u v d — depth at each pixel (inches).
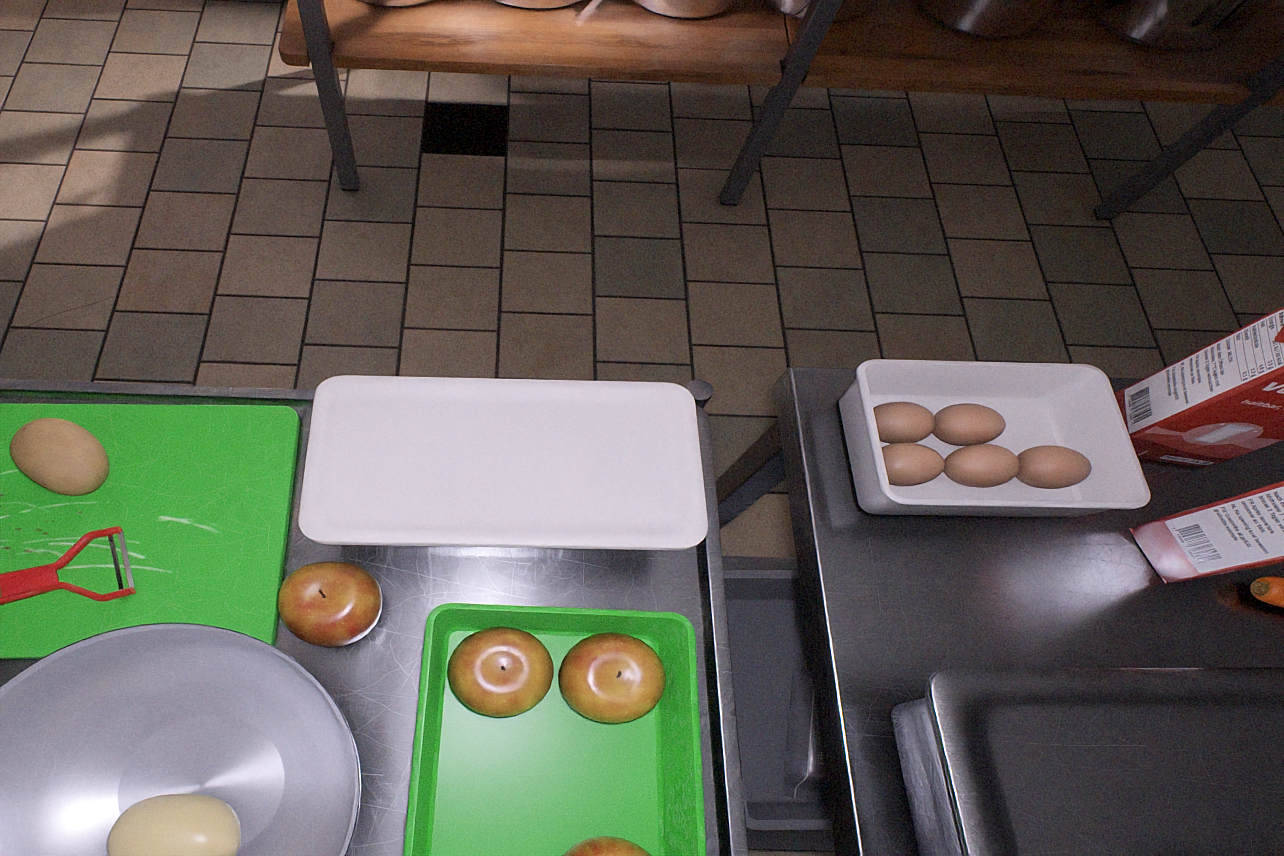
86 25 82.45
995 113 80.81
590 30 60.76
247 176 74.24
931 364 25.04
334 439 22.37
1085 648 23.61
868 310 69.69
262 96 78.84
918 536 25.00
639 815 21.56
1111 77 60.21
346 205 73.07
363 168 75.08
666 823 21.27
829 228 73.60
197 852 19.14
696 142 77.82
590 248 71.76
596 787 21.84
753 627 48.28
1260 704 19.27
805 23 55.65
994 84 59.65
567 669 21.13
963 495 25.55
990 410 25.08
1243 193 77.05
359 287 69.14
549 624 22.77
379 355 66.21
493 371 65.86
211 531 24.26
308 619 21.23
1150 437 24.92
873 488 24.14
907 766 21.50
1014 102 81.59
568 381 23.25
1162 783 18.43
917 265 72.02
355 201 73.30
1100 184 77.00
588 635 23.62
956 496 25.53
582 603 24.15
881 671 23.14
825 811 41.09
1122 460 24.12
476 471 22.09
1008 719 18.95
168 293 68.25
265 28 83.06
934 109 80.80
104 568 23.66
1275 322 21.02
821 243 72.80
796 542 26.12
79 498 24.59
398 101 79.04
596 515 21.63
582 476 22.12
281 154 75.54
